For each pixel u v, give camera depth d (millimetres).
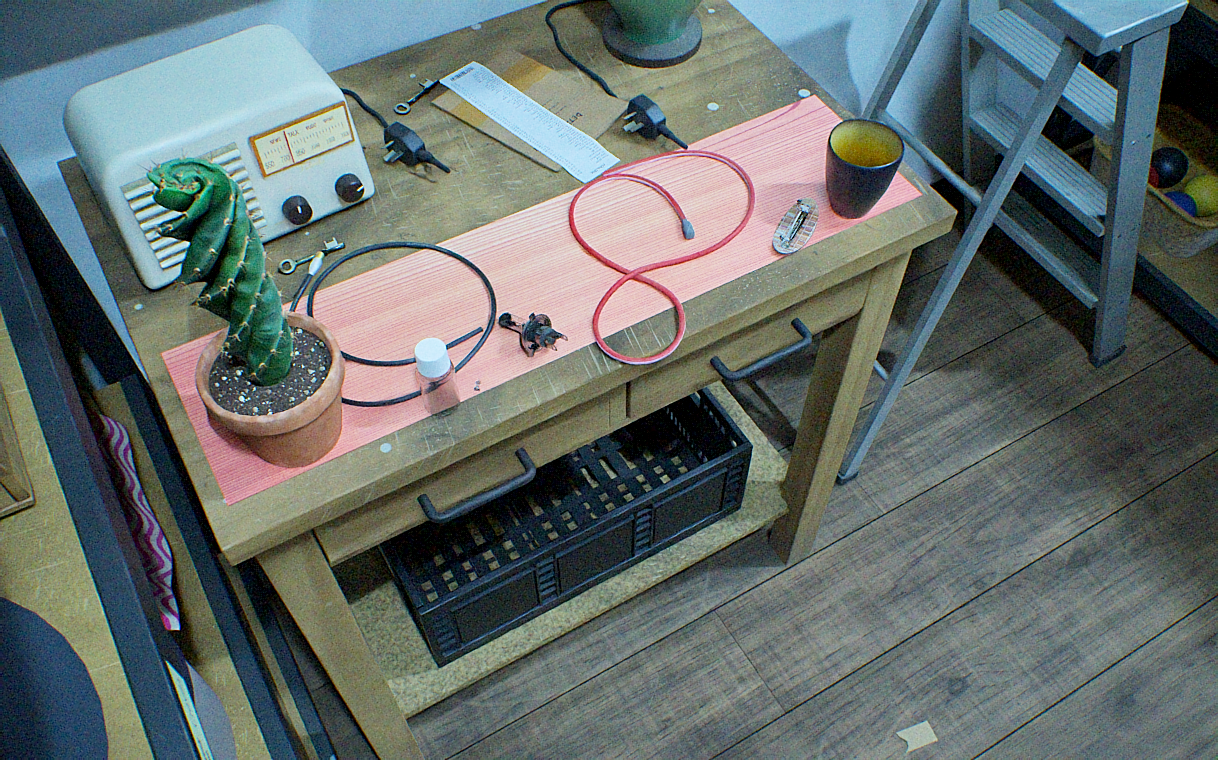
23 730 657
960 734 1791
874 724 1799
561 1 1462
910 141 1706
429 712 1800
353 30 1365
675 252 1187
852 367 1472
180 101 1051
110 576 728
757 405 2182
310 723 1684
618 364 1096
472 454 1125
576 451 1895
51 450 787
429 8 1401
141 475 1362
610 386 1113
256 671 1211
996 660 1868
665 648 1873
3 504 738
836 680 1843
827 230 1210
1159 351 2280
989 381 2227
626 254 1184
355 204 1227
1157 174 2367
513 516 1816
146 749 661
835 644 1882
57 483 772
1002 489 2073
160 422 1467
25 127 1234
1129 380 2234
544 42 1408
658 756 1762
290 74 1078
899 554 1987
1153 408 2192
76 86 1230
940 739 1786
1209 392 2218
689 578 1952
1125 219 1793
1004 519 2034
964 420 2168
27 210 1197
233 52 1098
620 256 1182
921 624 1906
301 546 1082
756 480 1865
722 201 1235
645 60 1370
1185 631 1905
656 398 1245
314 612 1192
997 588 1950
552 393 1074
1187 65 2670
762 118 1322
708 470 1634
